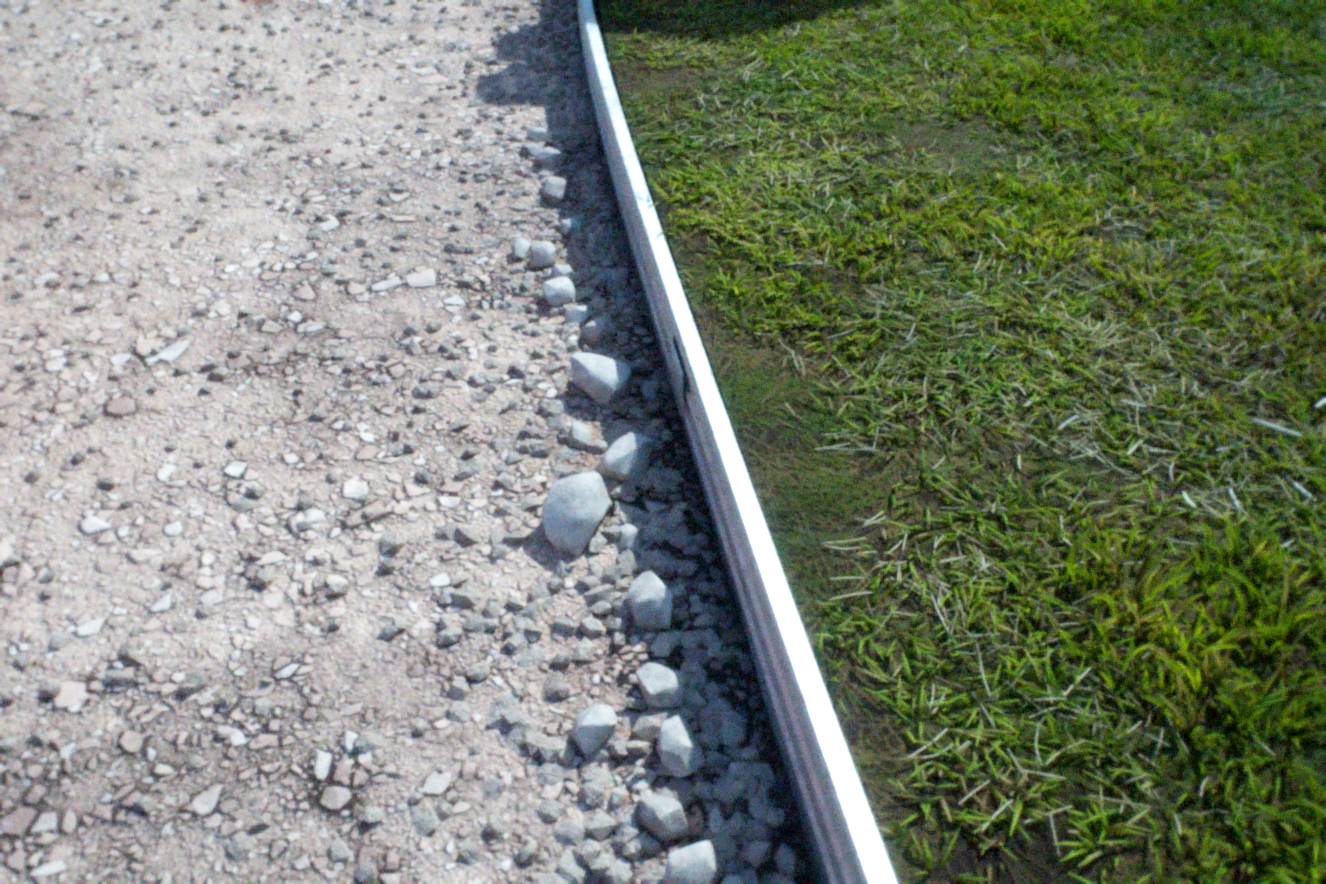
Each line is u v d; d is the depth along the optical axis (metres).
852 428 0.631
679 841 0.503
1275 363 0.683
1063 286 0.742
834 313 0.714
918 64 1.044
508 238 0.916
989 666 0.502
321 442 0.716
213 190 0.981
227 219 0.939
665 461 0.700
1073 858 0.431
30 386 0.760
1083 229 0.809
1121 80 1.021
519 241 0.892
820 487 0.593
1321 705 0.482
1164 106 0.956
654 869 0.490
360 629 0.600
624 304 0.837
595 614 0.607
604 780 0.527
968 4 1.138
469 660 0.584
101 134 1.060
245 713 0.558
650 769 0.533
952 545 0.561
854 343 0.696
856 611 0.527
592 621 0.596
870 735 0.473
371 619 0.605
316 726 0.552
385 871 0.495
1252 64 1.037
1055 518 0.568
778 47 1.055
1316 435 0.630
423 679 0.575
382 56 1.225
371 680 0.574
